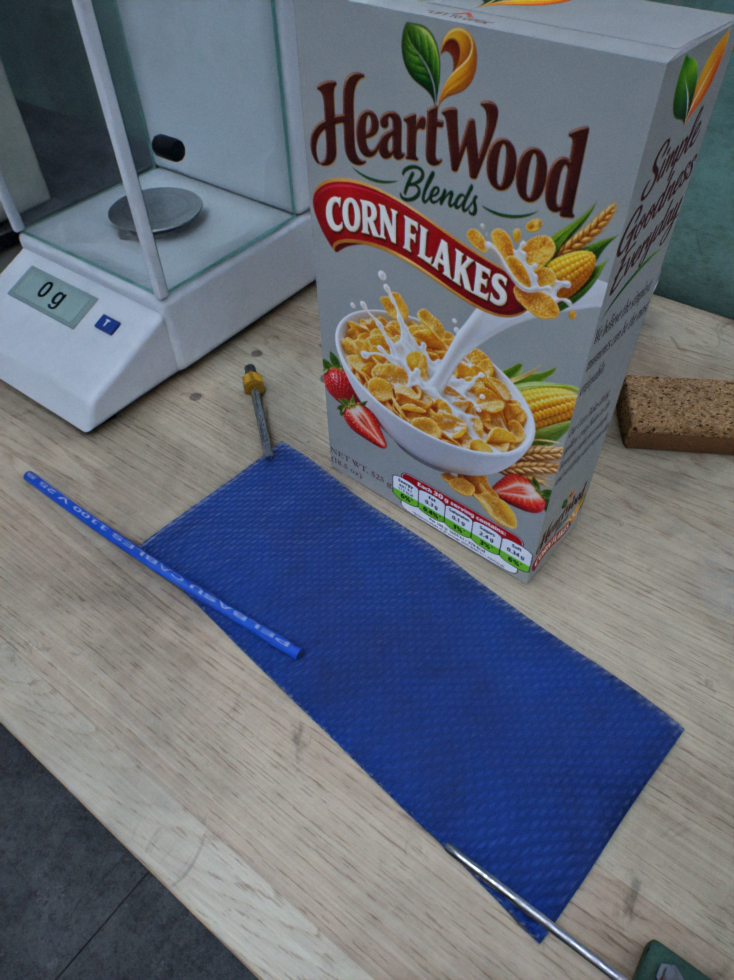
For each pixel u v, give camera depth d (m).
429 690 0.420
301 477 0.543
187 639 0.450
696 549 0.490
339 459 0.539
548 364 0.348
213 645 0.447
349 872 0.356
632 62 0.244
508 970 0.326
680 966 0.316
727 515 0.511
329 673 0.429
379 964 0.329
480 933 0.337
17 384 0.614
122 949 1.063
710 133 0.599
